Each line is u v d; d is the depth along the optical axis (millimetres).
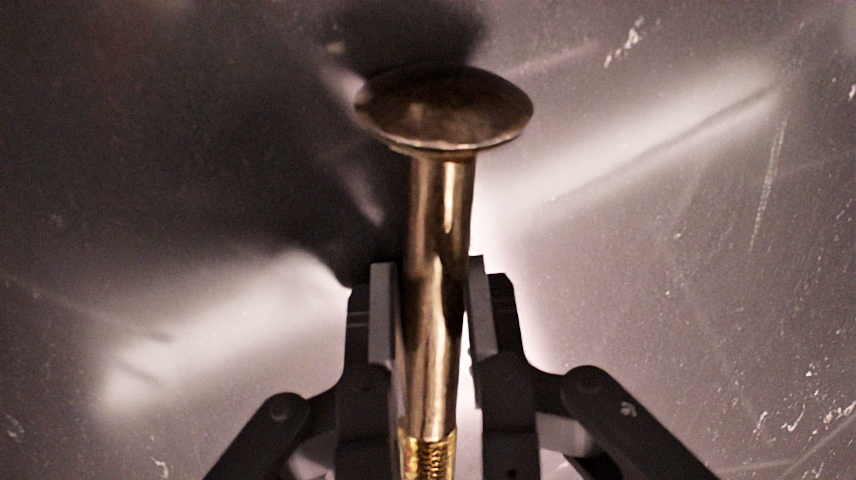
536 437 171
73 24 182
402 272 218
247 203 215
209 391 242
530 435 172
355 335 211
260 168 211
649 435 175
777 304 283
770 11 224
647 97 228
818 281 282
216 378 241
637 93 227
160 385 237
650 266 260
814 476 340
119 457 247
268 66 198
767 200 258
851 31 233
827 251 276
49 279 212
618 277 259
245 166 209
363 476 168
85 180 201
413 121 177
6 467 239
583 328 266
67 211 204
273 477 180
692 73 228
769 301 281
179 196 209
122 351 228
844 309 292
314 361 246
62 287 214
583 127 228
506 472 167
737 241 263
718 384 296
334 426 190
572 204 240
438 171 192
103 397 234
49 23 181
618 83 223
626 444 174
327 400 196
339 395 190
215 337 233
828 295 287
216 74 196
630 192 243
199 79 195
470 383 266
